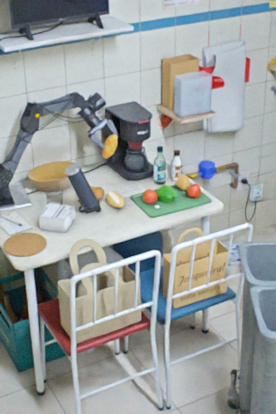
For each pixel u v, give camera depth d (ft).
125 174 10.926
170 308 9.259
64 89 10.708
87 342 9.118
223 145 12.808
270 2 11.832
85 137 11.289
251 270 8.834
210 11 11.350
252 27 11.904
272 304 7.962
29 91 10.438
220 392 10.330
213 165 12.550
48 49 10.275
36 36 9.626
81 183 9.771
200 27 11.393
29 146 10.864
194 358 10.987
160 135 12.004
